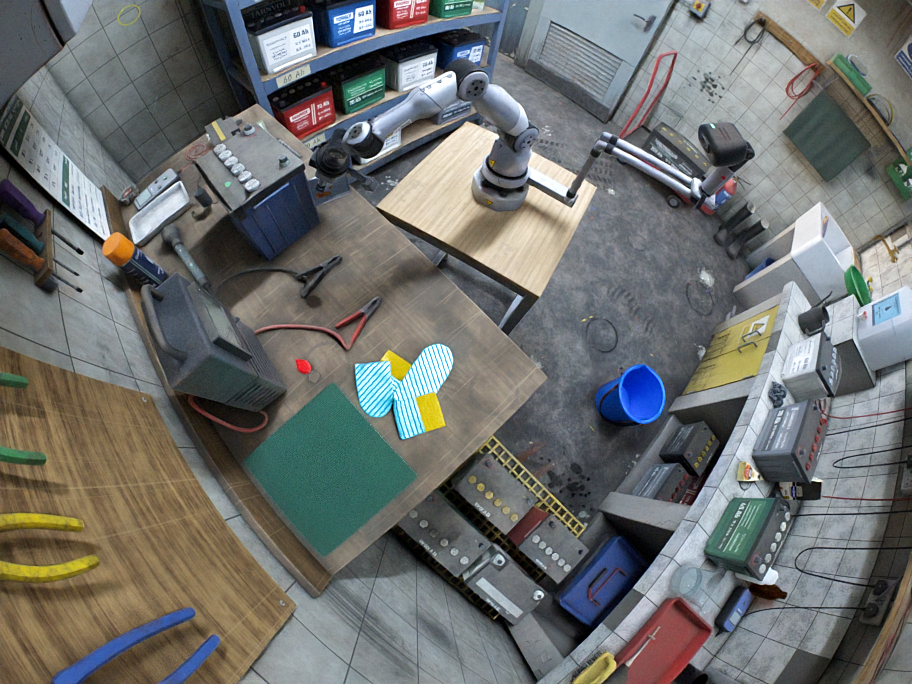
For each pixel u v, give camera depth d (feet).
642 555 3.942
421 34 3.834
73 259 1.256
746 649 1.805
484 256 2.532
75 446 0.690
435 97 1.438
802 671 0.985
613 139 1.875
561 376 5.306
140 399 1.291
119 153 2.925
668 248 6.509
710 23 3.852
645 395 4.878
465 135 2.970
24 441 0.463
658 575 2.446
